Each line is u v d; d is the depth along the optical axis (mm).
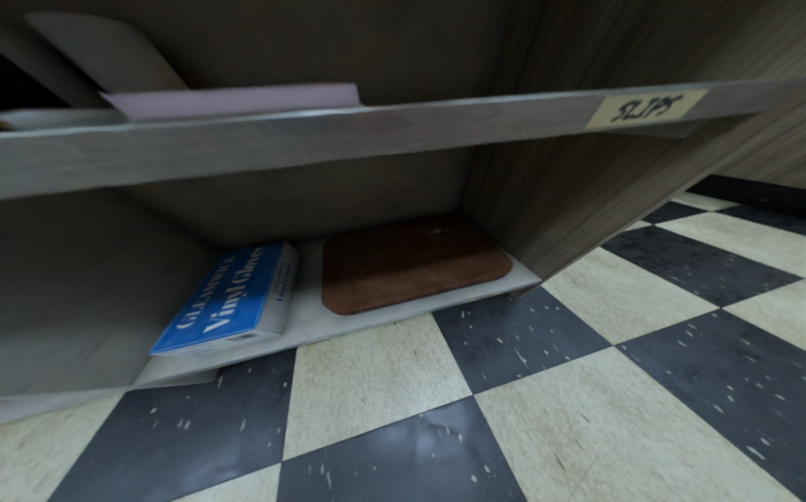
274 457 248
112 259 252
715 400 267
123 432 276
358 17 207
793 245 506
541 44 213
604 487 214
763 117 116
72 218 230
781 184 615
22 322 178
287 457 247
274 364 340
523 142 274
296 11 193
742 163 664
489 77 285
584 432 250
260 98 67
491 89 295
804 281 415
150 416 290
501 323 377
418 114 67
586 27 175
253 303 254
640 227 611
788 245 507
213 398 304
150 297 278
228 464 245
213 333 222
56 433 280
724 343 325
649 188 171
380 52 233
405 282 315
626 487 213
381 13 208
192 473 240
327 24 205
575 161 220
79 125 80
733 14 115
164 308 290
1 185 55
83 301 217
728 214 642
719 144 133
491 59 267
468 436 253
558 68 205
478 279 294
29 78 101
